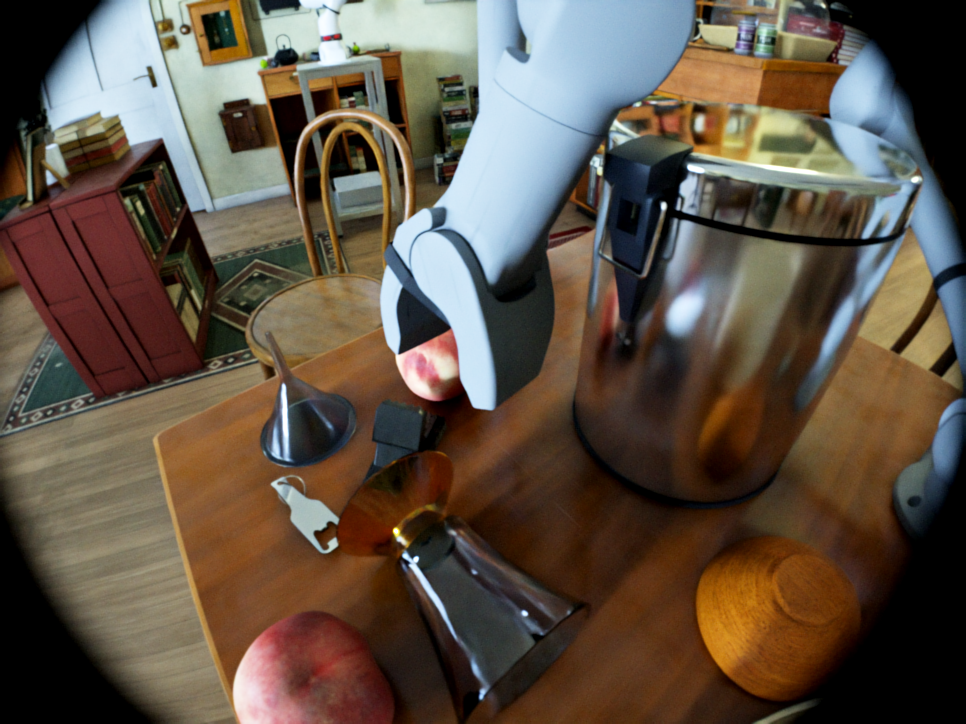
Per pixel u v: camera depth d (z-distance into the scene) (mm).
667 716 238
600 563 323
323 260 2385
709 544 326
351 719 199
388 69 2814
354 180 2686
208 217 3109
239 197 3224
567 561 326
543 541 340
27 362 1820
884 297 1824
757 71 1357
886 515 322
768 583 254
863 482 350
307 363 533
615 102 190
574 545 336
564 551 333
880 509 327
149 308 1491
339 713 197
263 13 2630
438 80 3064
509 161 211
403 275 273
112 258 1349
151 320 1517
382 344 554
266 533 356
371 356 536
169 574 1040
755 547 284
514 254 246
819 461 374
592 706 248
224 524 364
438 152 3535
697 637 274
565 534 344
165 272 1693
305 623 234
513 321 269
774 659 229
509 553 334
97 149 1480
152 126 2810
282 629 229
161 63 2543
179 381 1645
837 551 306
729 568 280
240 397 491
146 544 1107
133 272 1402
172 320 1543
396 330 310
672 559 320
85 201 1219
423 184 3313
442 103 3141
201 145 2938
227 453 427
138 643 893
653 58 172
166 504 1211
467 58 3282
